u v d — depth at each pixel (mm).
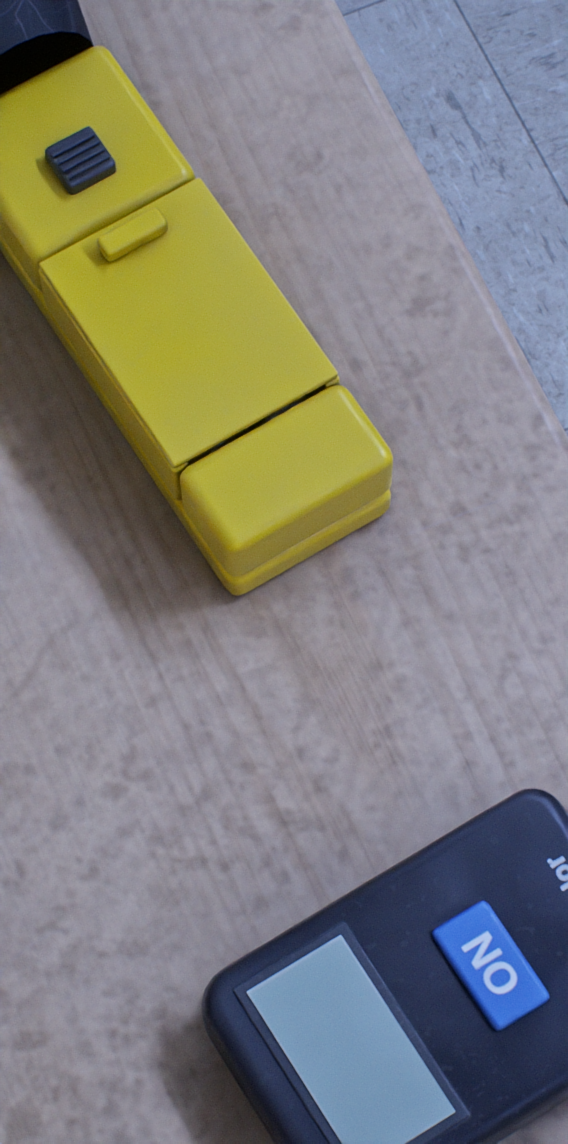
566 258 1580
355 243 567
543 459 548
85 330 529
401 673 531
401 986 491
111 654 534
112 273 534
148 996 508
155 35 587
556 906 496
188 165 544
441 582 538
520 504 545
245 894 515
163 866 517
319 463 518
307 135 577
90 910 514
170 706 530
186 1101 500
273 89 582
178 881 516
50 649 534
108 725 528
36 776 525
